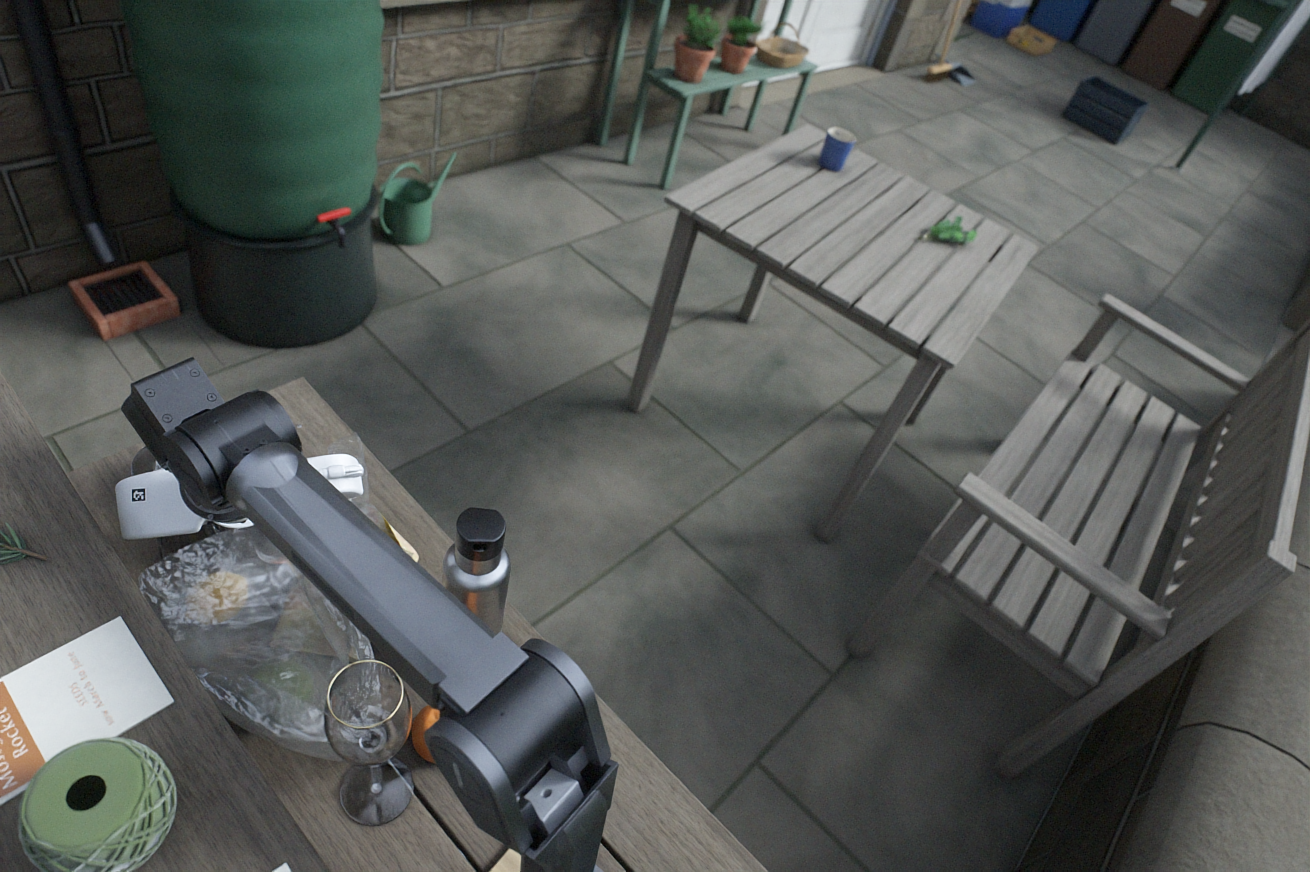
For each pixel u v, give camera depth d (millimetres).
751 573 2122
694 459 2366
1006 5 6635
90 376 2052
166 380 554
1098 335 2366
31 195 2044
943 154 4538
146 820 410
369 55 1885
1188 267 4292
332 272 2210
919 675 2016
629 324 2739
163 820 424
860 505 2393
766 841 1638
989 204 4194
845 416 2667
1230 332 3854
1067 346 3349
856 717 1891
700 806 849
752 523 2244
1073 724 1661
